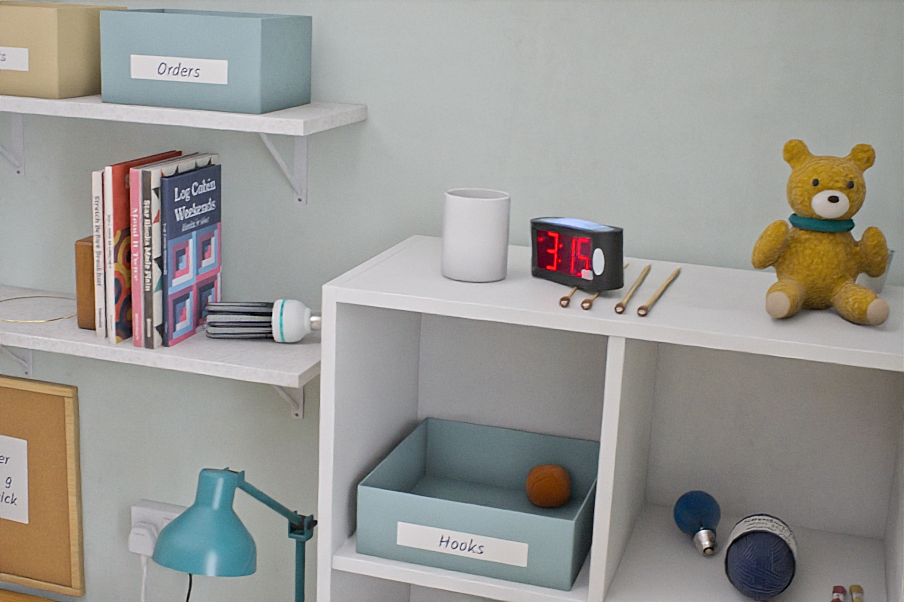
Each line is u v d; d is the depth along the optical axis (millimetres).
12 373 2062
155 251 1693
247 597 2023
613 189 1694
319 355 1728
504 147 1726
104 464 2048
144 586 2015
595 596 1451
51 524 2090
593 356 1720
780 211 1634
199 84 1616
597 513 1427
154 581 2071
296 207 1840
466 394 1789
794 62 1587
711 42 1612
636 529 1656
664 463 1724
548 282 1522
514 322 1400
